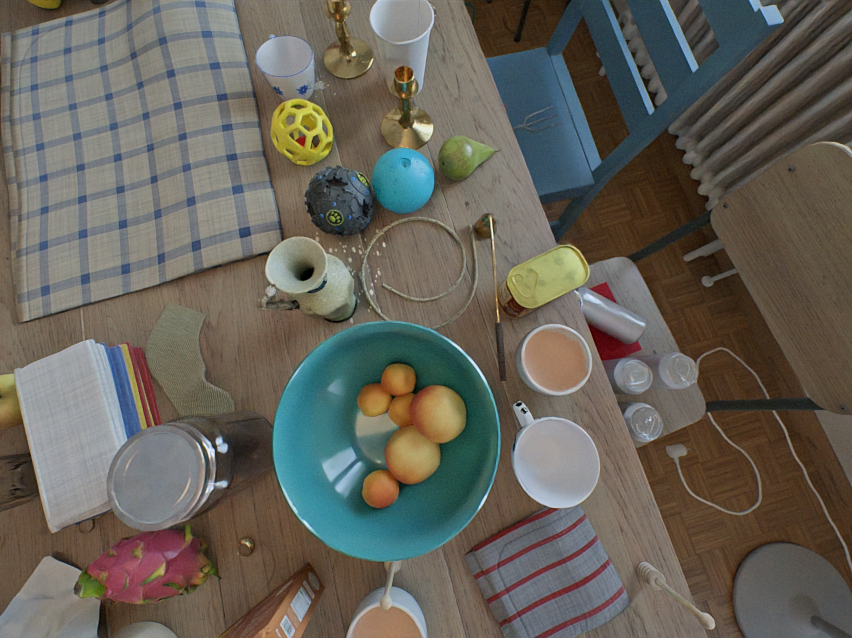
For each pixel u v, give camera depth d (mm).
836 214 513
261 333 535
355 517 432
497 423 402
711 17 602
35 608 447
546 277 463
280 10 658
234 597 465
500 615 452
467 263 553
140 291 552
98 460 427
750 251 626
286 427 425
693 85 642
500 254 555
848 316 533
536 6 1576
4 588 471
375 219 570
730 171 1078
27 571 475
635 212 1371
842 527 1141
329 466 463
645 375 658
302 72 546
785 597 1071
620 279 854
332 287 422
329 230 508
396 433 454
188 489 330
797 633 1051
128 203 574
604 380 514
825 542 1133
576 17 892
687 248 1339
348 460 478
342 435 487
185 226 549
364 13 654
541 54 988
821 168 514
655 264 1328
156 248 554
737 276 1267
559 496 447
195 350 528
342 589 465
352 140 600
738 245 640
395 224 564
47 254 558
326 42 642
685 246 1340
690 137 1189
